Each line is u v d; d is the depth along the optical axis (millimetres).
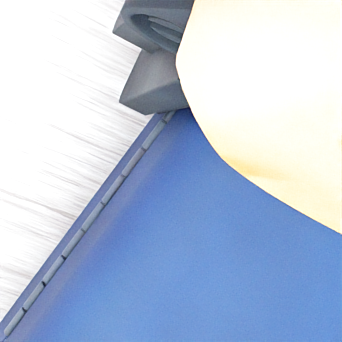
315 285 100
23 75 121
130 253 98
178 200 97
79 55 122
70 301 101
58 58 122
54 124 124
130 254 98
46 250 130
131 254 98
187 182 97
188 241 97
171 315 99
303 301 100
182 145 99
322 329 102
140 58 112
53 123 124
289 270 99
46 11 119
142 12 66
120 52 124
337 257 100
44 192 127
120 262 98
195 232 97
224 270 98
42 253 130
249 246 98
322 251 99
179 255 97
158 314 98
